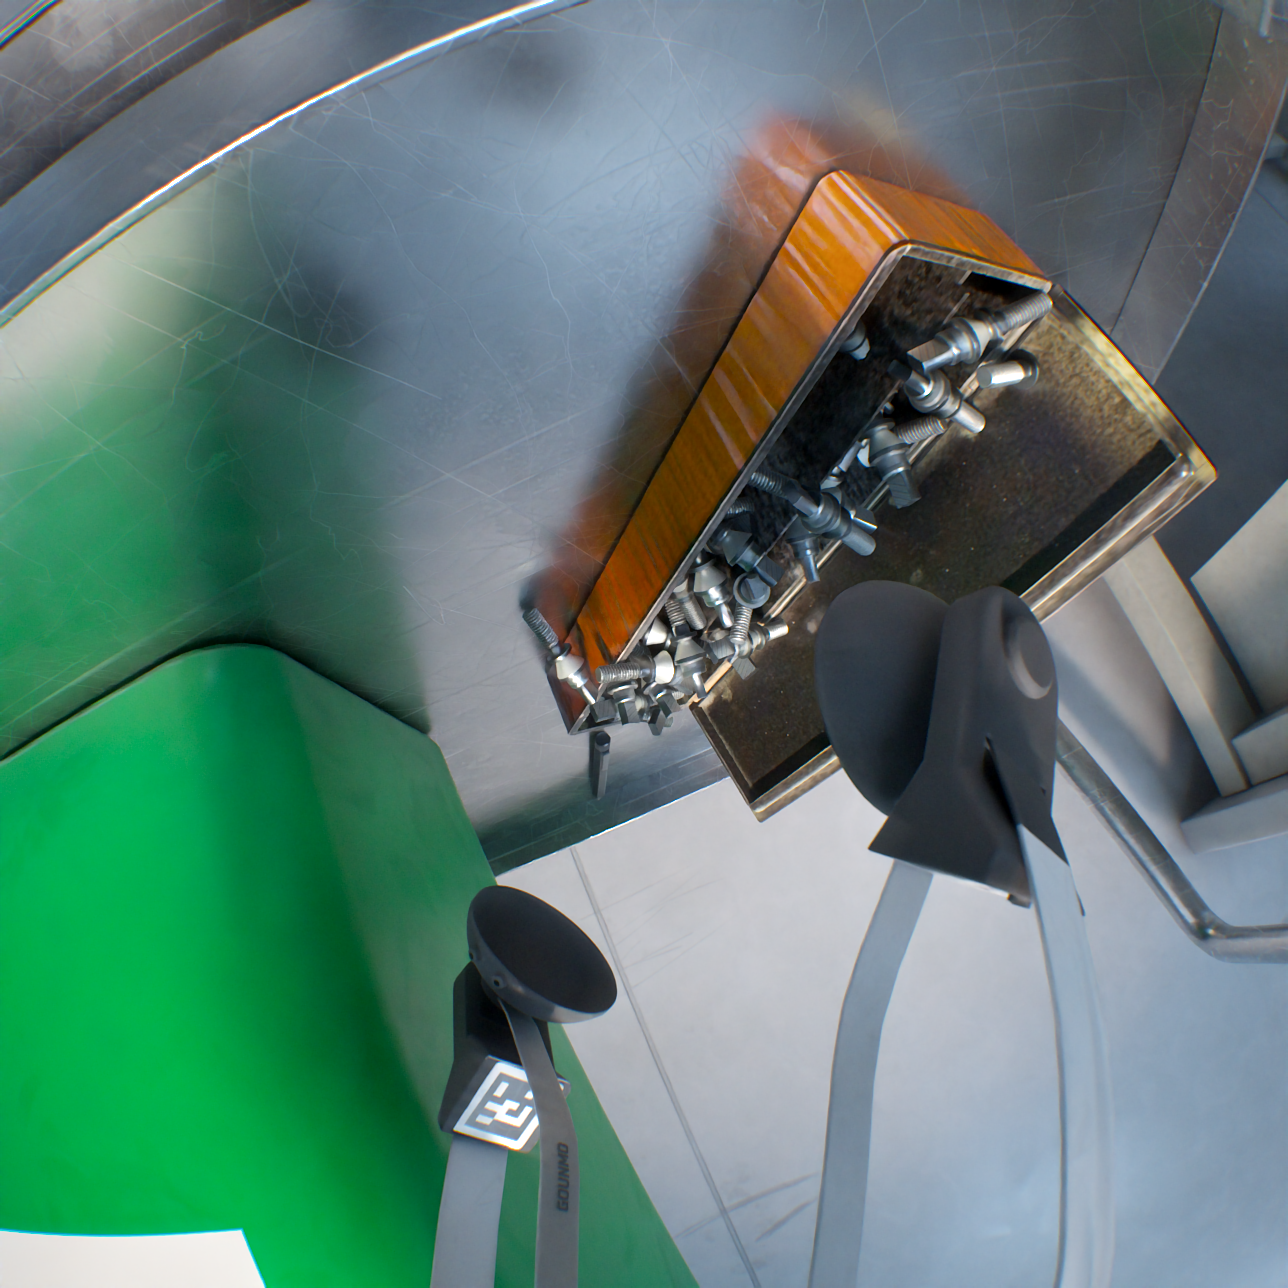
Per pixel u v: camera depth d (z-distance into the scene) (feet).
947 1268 1.444
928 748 0.306
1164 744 1.768
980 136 0.453
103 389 0.390
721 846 1.927
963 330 0.497
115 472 0.449
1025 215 0.545
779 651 0.915
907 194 0.474
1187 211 0.543
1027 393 0.563
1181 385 2.078
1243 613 1.469
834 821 1.893
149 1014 0.519
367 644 0.784
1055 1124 1.521
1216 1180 1.327
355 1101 0.486
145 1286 0.421
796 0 0.327
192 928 0.539
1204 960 1.562
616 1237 0.679
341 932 0.567
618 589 0.811
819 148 0.434
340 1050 0.504
